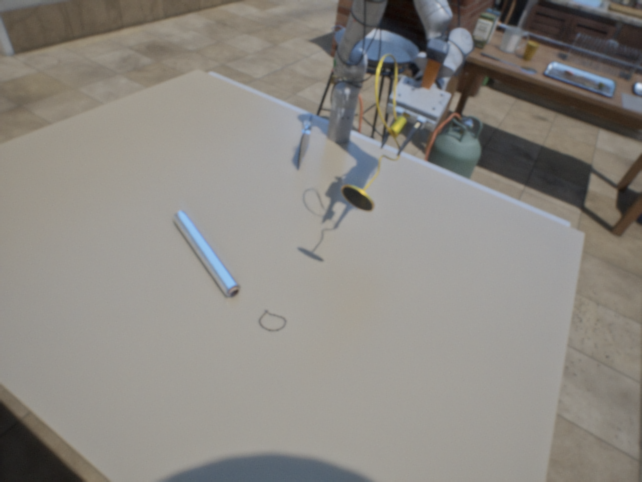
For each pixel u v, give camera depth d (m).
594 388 1.824
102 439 0.720
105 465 0.692
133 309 0.916
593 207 2.882
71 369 0.801
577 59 2.783
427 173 1.483
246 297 0.981
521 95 4.106
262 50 4.125
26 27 3.326
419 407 0.842
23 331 0.843
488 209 1.375
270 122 1.592
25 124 2.669
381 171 1.452
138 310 0.916
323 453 0.754
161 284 0.975
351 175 1.408
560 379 0.936
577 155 3.418
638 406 1.788
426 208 1.332
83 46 3.629
